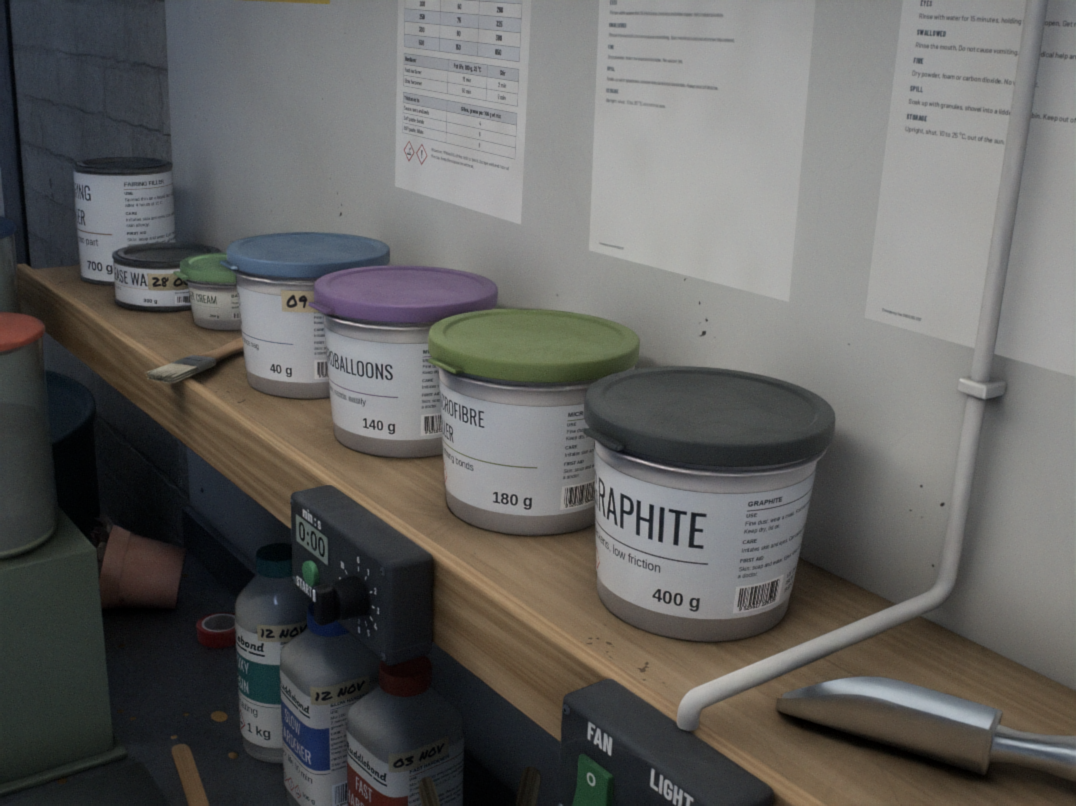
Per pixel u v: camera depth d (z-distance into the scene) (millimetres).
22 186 2208
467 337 772
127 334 1144
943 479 658
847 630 603
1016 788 531
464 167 983
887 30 641
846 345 698
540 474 749
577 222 878
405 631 712
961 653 644
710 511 615
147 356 1079
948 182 626
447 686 1145
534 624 641
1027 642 631
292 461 857
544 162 898
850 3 657
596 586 704
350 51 1104
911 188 645
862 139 666
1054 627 617
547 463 747
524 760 1055
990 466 633
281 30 1208
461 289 899
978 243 617
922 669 627
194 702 1300
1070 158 570
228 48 1317
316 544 765
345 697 1067
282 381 1002
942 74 618
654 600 643
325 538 753
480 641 687
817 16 677
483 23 931
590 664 605
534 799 969
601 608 678
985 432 632
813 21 679
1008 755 528
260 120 1280
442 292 887
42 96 2025
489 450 749
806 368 725
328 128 1160
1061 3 560
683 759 523
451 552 739
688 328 802
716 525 618
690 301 797
